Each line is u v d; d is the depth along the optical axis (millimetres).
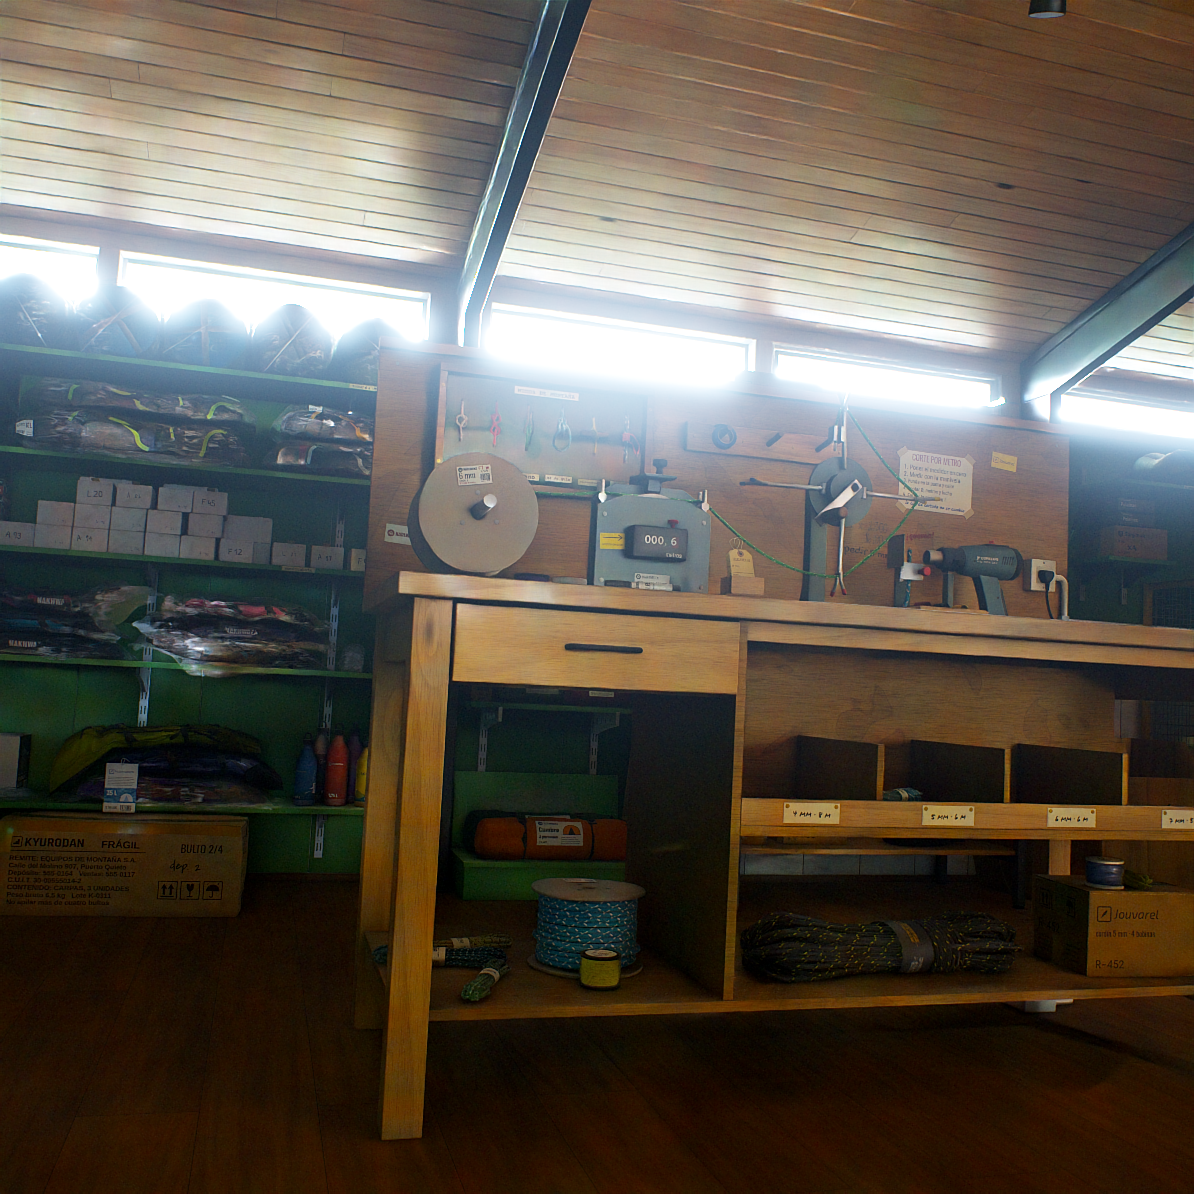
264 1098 1965
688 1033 2467
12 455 3588
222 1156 1722
